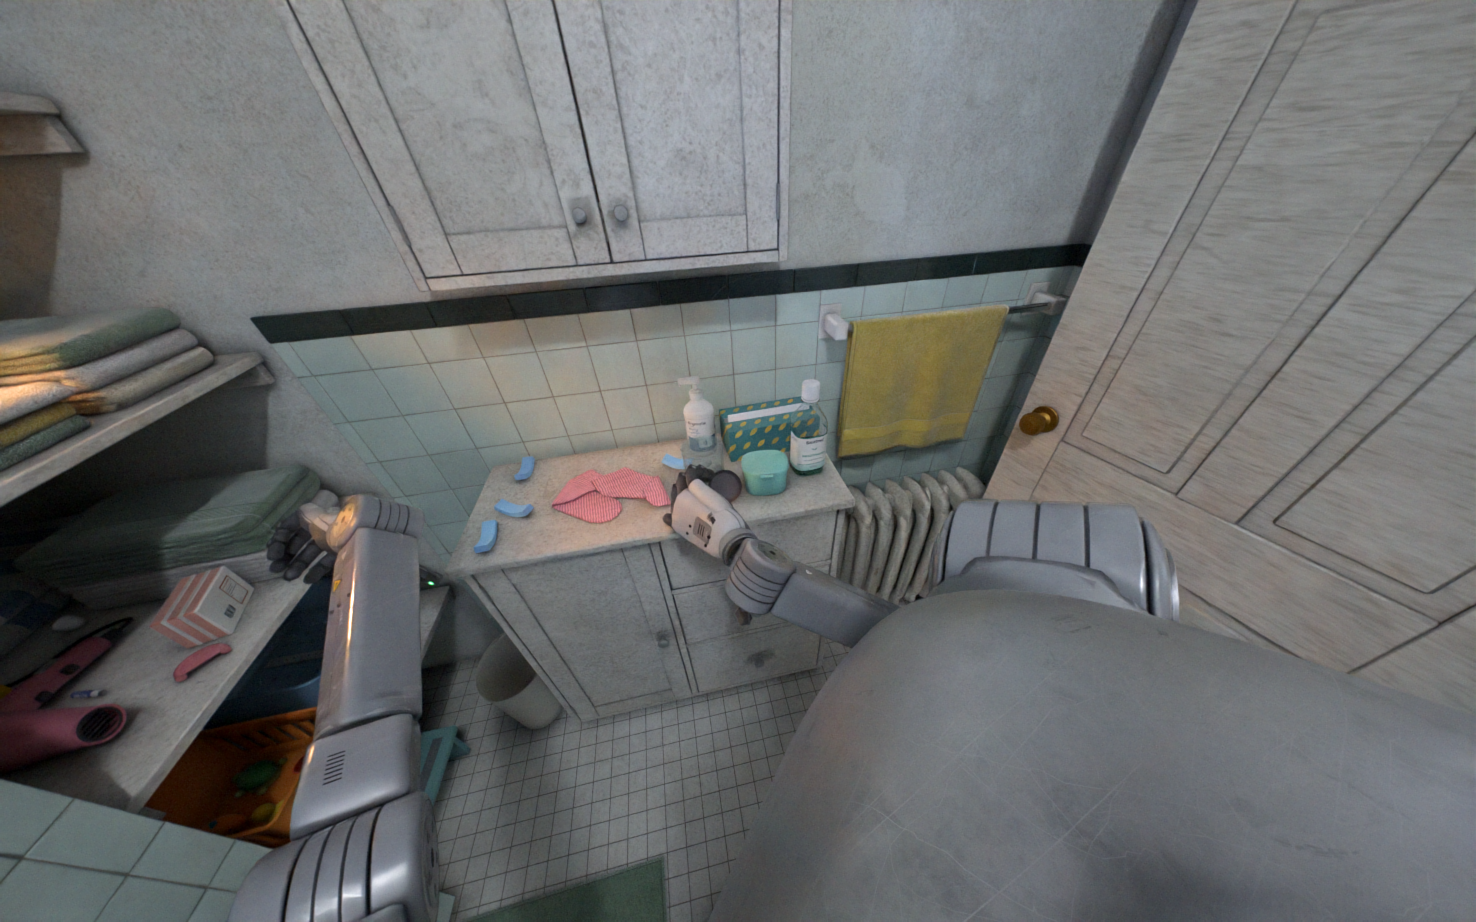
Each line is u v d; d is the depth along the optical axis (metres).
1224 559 0.733
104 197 0.639
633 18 0.531
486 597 0.842
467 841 1.117
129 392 0.619
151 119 0.602
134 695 0.645
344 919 0.294
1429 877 0.068
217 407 0.848
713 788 1.190
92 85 0.573
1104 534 0.223
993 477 1.106
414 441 0.972
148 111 0.597
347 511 0.558
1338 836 0.073
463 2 0.495
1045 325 1.142
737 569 0.564
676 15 0.538
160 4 0.545
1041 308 1.016
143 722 0.612
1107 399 0.818
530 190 0.615
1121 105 0.853
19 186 0.614
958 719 0.104
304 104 0.623
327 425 0.914
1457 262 0.469
